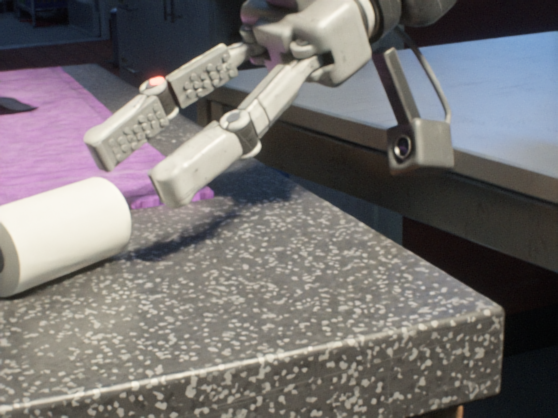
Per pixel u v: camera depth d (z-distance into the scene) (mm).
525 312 2429
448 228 615
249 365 330
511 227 570
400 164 497
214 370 325
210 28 3488
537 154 573
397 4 457
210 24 3484
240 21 3511
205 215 477
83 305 376
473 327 361
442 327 356
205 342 343
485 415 2174
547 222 547
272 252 426
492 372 370
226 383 328
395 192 651
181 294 384
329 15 430
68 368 325
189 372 323
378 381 351
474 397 370
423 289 383
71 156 572
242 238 444
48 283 398
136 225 465
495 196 577
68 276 405
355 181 685
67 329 355
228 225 462
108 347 340
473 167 585
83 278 402
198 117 844
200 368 325
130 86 798
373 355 347
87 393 311
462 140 608
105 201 406
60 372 323
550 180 537
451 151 496
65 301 380
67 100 729
